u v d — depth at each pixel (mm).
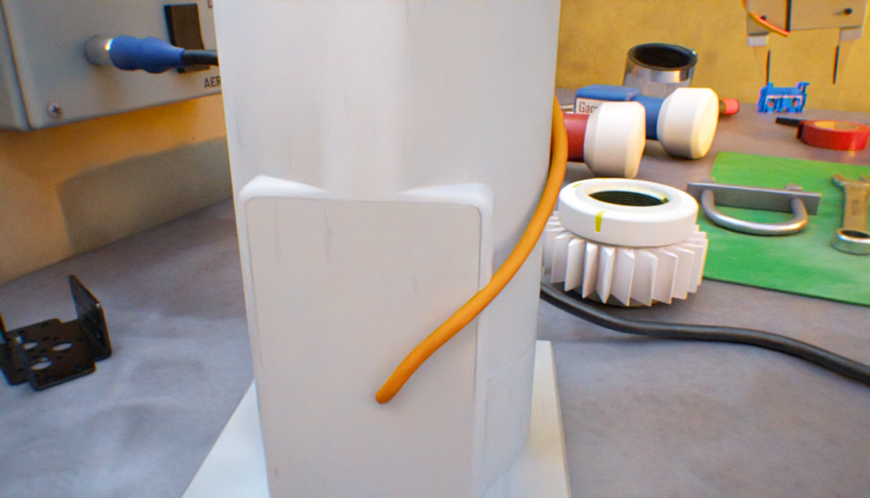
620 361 283
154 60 304
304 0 142
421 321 166
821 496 211
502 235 171
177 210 453
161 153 433
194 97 390
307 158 155
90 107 331
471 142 156
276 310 169
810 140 645
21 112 310
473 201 153
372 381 174
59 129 368
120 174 408
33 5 298
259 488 198
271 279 166
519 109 161
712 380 271
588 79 963
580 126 516
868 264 376
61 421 243
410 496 187
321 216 158
